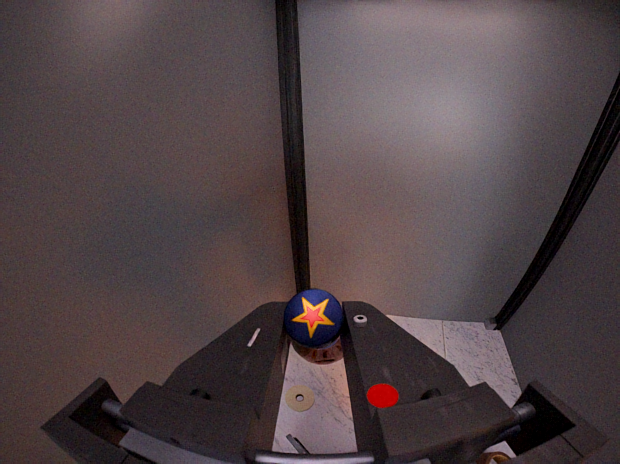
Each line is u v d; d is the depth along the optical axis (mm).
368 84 346
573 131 197
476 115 292
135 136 131
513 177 320
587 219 221
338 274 655
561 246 297
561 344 243
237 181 313
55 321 76
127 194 139
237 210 327
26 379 51
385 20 245
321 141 454
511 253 411
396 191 462
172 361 202
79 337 93
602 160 173
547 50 151
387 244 545
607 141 152
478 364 438
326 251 622
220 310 308
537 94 202
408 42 260
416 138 379
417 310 636
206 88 195
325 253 627
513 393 318
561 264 292
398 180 446
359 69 331
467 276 505
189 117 188
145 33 94
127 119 116
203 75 182
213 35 164
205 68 179
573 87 159
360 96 368
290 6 247
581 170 215
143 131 137
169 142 173
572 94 166
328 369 530
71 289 91
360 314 91
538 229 342
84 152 89
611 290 159
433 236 486
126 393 127
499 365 407
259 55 270
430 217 464
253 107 305
